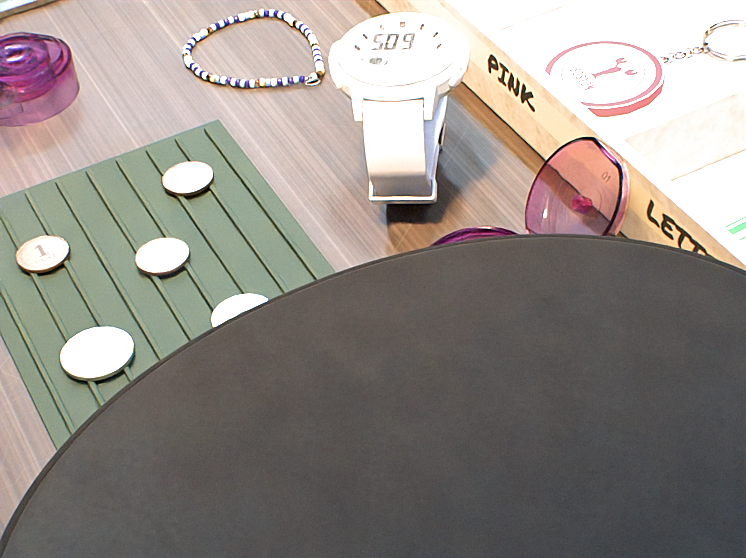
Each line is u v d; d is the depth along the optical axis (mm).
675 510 365
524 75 589
